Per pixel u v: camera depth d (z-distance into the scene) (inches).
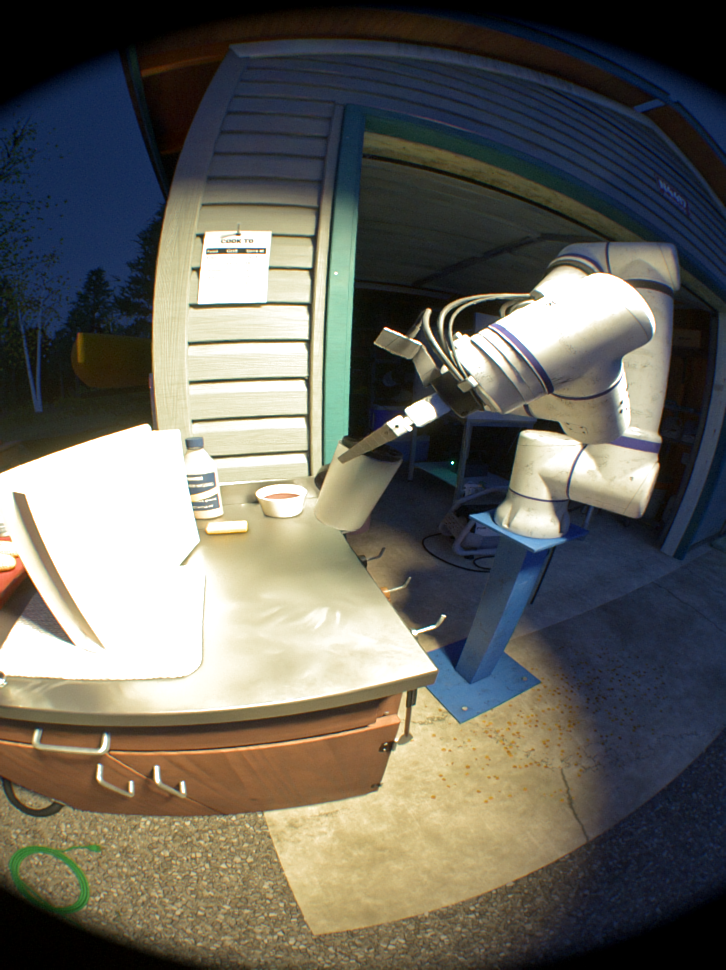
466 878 14.15
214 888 11.00
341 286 25.03
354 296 162.36
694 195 28.60
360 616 15.96
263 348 26.90
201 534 23.46
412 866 16.47
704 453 68.77
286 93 11.98
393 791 27.27
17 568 16.01
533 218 41.34
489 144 19.41
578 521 106.25
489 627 39.75
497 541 84.13
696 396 93.27
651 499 106.04
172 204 17.15
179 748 11.74
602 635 53.26
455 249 67.42
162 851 14.37
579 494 27.62
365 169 29.98
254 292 23.98
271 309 25.56
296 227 22.06
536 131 19.47
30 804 13.29
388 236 61.92
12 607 12.63
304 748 14.54
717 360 58.32
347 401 30.29
